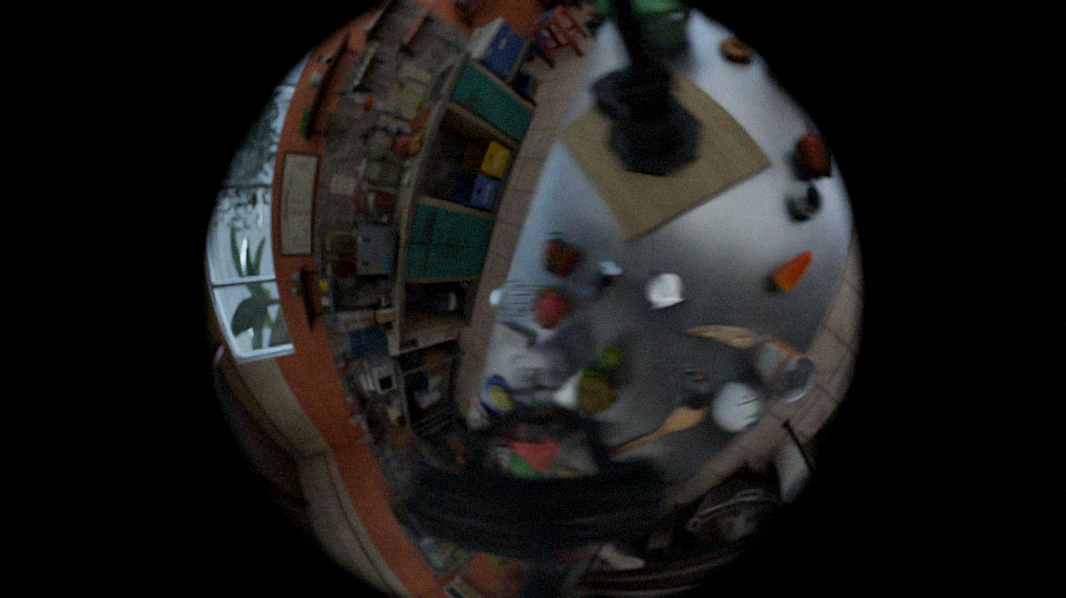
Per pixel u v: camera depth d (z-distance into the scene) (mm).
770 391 194
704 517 505
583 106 365
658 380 348
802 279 154
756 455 586
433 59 858
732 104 164
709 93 185
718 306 270
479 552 1252
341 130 758
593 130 354
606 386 364
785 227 167
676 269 314
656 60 115
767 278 204
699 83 189
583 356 454
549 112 1328
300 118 452
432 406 2706
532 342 543
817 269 129
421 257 1384
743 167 190
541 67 1272
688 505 784
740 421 168
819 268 125
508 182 1694
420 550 1022
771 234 189
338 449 1661
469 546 52
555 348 465
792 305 172
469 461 81
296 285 971
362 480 1500
